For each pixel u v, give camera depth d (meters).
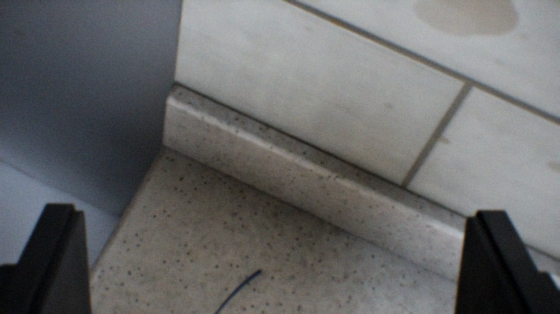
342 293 0.472
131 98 0.490
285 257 0.477
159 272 0.461
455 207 0.445
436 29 0.349
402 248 0.478
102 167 0.577
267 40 0.399
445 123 0.394
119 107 0.504
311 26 0.379
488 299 0.155
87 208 0.635
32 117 0.561
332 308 0.467
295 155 0.451
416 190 0.447
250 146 0.458
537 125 0.370
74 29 0.457
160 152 0.498
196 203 0.484
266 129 0.456
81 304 0.169
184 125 0.469
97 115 0.522
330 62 0.393
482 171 0.411
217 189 0.491
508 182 0.410
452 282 0.486
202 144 0.477
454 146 0.405
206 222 0.480
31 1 0.453
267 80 0.424
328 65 0.395
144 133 0.516
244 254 0.474
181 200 0.484
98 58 0.470
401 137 0.416
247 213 0.486
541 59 0.338
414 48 0.363
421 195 0.449
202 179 0.492
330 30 0.376
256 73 0.423
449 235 0.447
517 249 0.155
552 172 0.390
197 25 0.412
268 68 0.416
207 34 0.414
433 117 0.394
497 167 0.404
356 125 0.423
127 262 0.461
